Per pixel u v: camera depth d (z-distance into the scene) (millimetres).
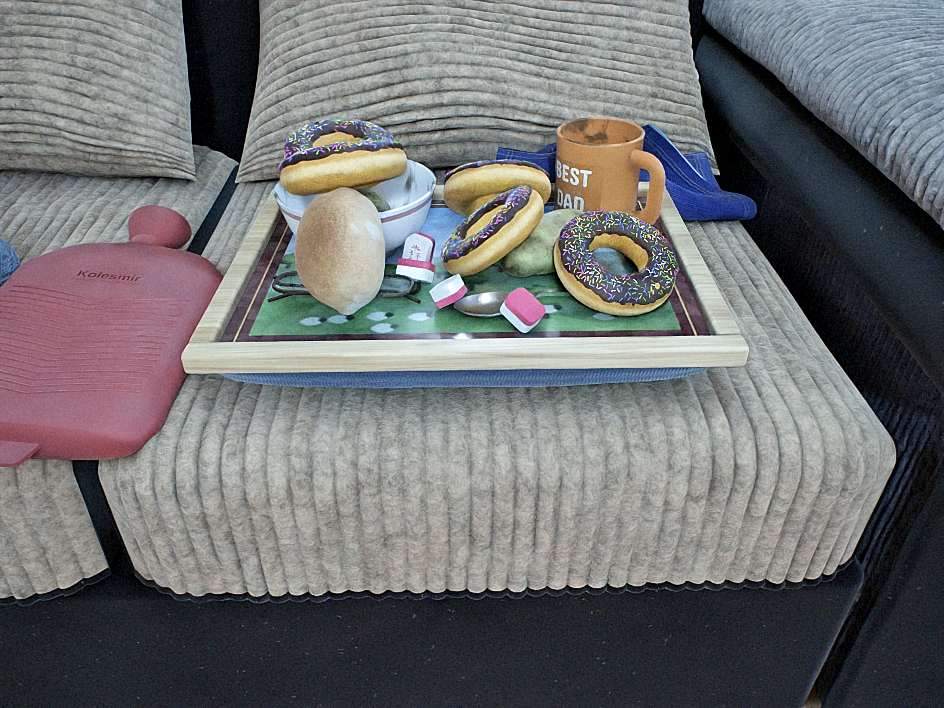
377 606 695
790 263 902
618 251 730
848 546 661
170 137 921
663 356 581
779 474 594
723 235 857
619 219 659
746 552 642
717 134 1148
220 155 1076
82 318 657
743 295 753
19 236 851
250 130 934
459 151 932
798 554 643
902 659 748
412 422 599
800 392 631
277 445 584
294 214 665
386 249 691
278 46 920
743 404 622
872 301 675
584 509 598
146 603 685
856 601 763
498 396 628
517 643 734
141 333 651
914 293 596
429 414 608
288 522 599
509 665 755
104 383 597
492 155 942
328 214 579
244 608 692
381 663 748
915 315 595
